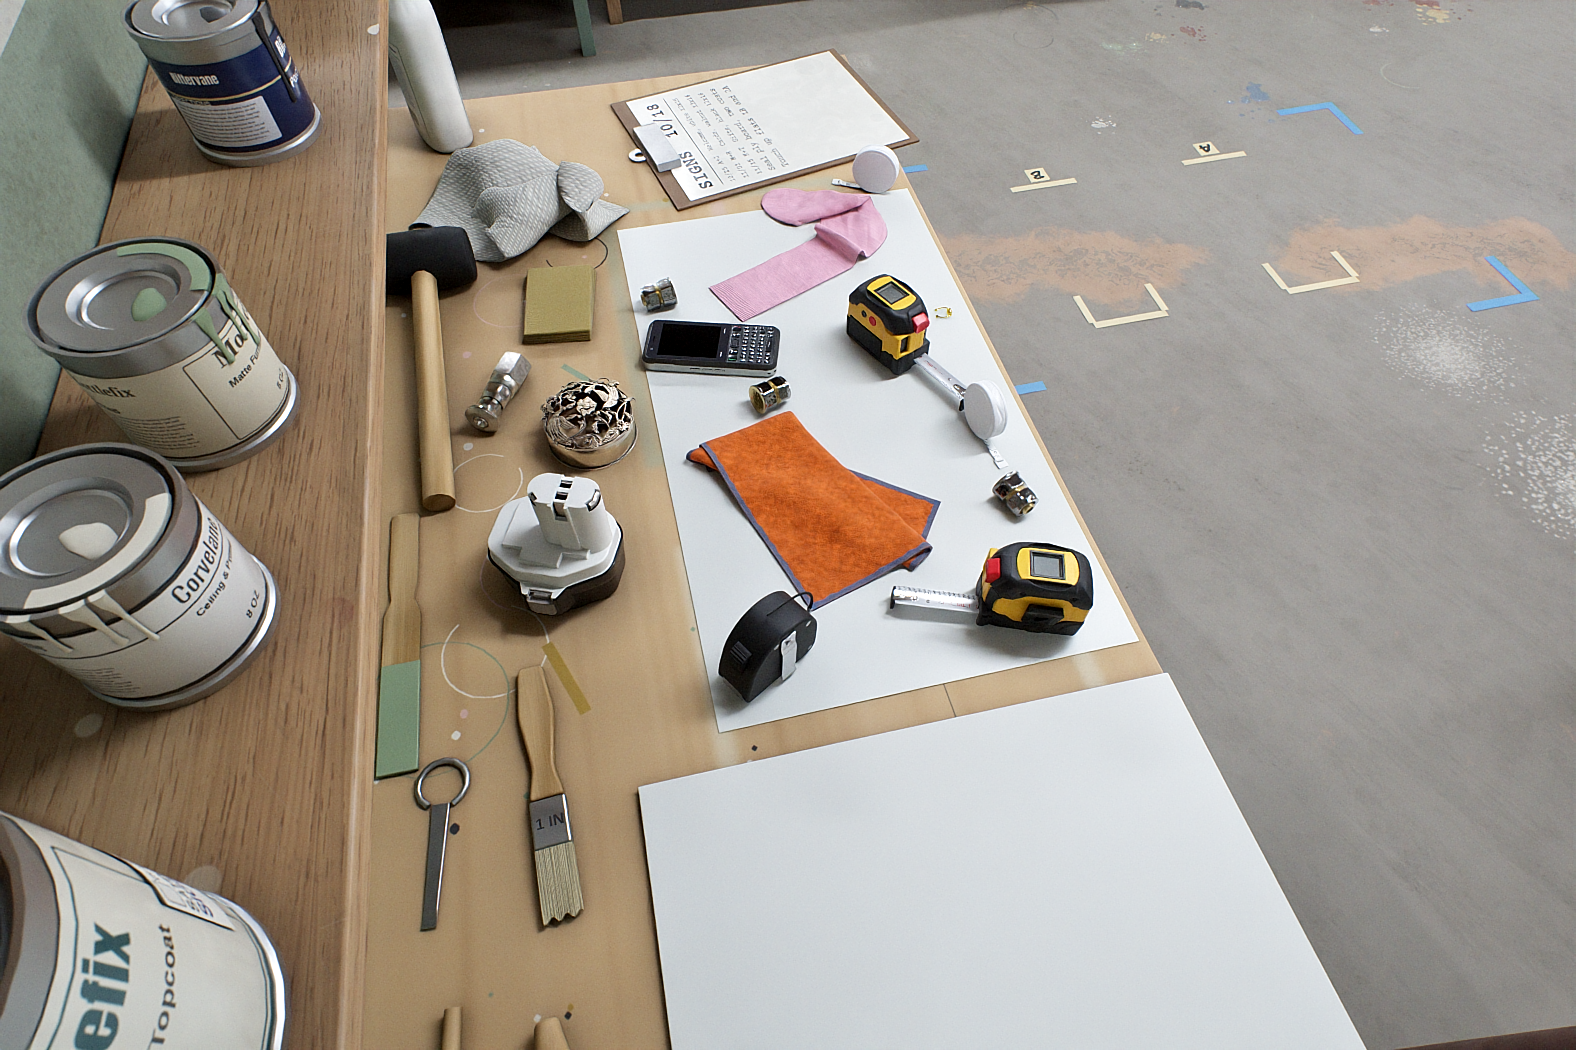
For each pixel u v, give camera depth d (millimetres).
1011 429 826
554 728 655
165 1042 233
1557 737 1434
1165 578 1596
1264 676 1489
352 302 483
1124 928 580
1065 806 624
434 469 766
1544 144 2326
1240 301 2004
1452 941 1266
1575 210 2176
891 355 845
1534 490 1707
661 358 857
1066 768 639
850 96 1132
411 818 625
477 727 662
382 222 538
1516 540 1644
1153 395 1845
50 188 483
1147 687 675
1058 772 638
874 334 850
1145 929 580
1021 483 758
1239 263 2076
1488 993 1231
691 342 870
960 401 828
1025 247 2111
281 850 321
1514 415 1813
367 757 351
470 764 646
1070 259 2086
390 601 723
